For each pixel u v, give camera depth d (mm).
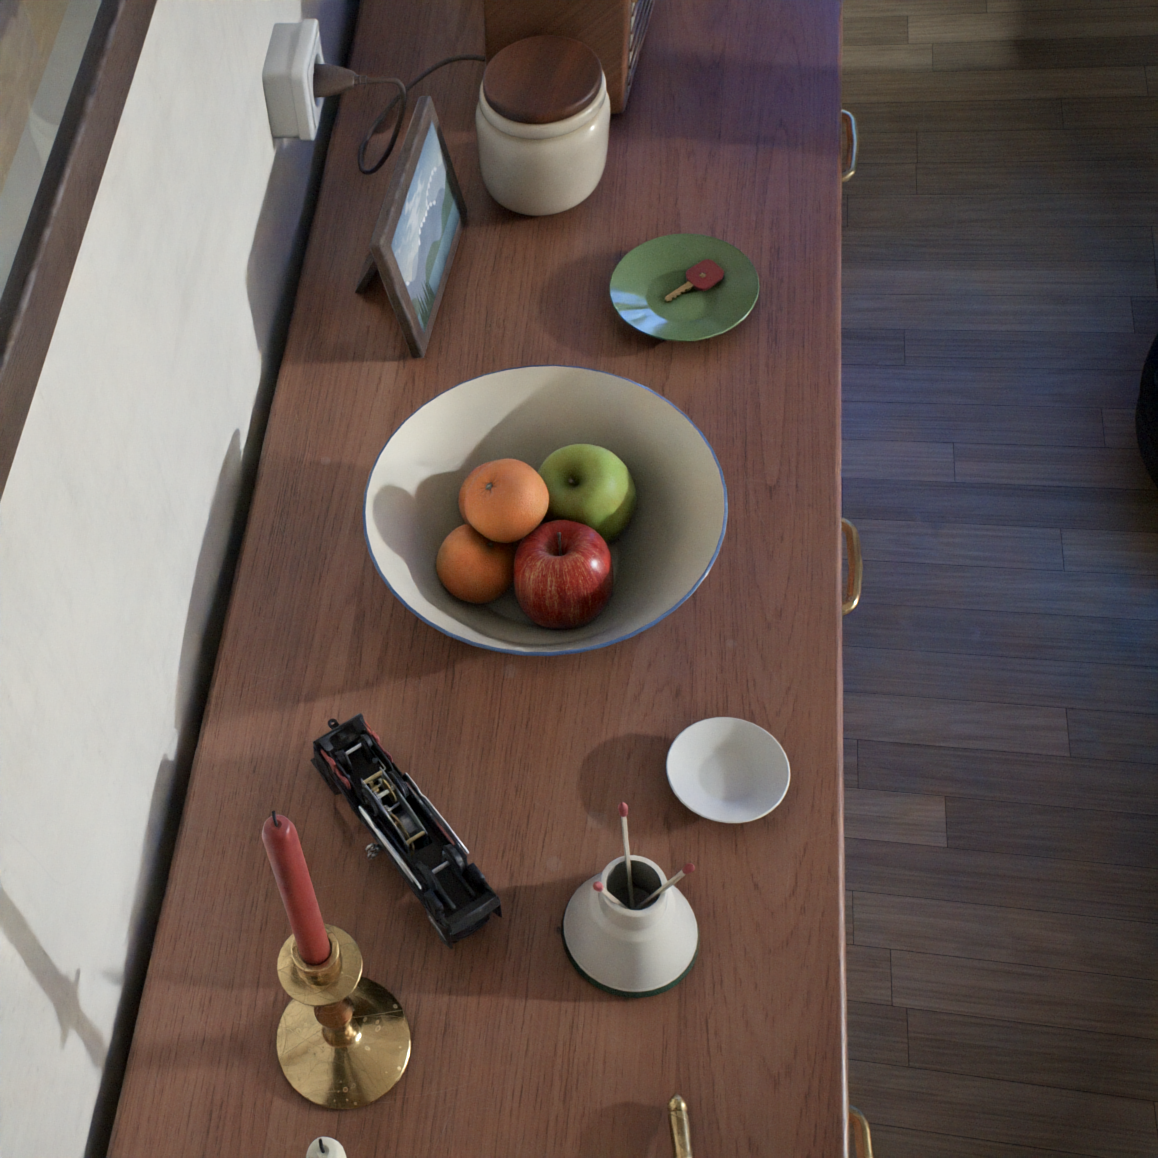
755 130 1534
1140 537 2234
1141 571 2207
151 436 1167
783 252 1449
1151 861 1998
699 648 1251
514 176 1471
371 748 1202
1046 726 2111
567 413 1323
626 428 1303
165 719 1252
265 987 1163
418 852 1151
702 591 1278
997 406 2385
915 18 2838
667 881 1109
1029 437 2348
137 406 1130
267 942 1181
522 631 1264
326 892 1194
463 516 1306
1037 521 2273
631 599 1255
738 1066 1081
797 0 1618
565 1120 1080
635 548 1289
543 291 1472
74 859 1064
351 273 1523
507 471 1238
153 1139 1118
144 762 1205
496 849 1190
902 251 2569
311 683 1291
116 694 1128
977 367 2427
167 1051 1149
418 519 1312
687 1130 1049
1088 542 2243
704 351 1404
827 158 1500
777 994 1101
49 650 992
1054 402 2372
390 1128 1096
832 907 1127
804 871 1144
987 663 2171
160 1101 1131
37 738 982
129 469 1122
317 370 1466
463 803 1214
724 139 1534
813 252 1443
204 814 1245
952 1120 1877
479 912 1104
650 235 1486
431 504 1323
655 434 1286
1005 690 2146
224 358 1353
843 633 2229
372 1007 1130
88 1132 1134
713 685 1232
